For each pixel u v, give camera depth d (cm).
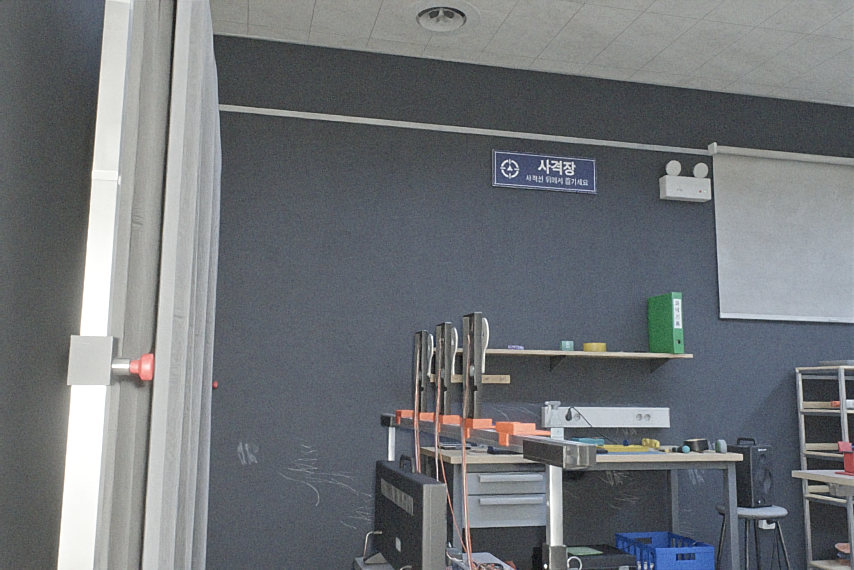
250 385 367.8
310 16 368.3
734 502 355.8
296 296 378.8
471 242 404.0
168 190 105.5
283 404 370.2
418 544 166.0
